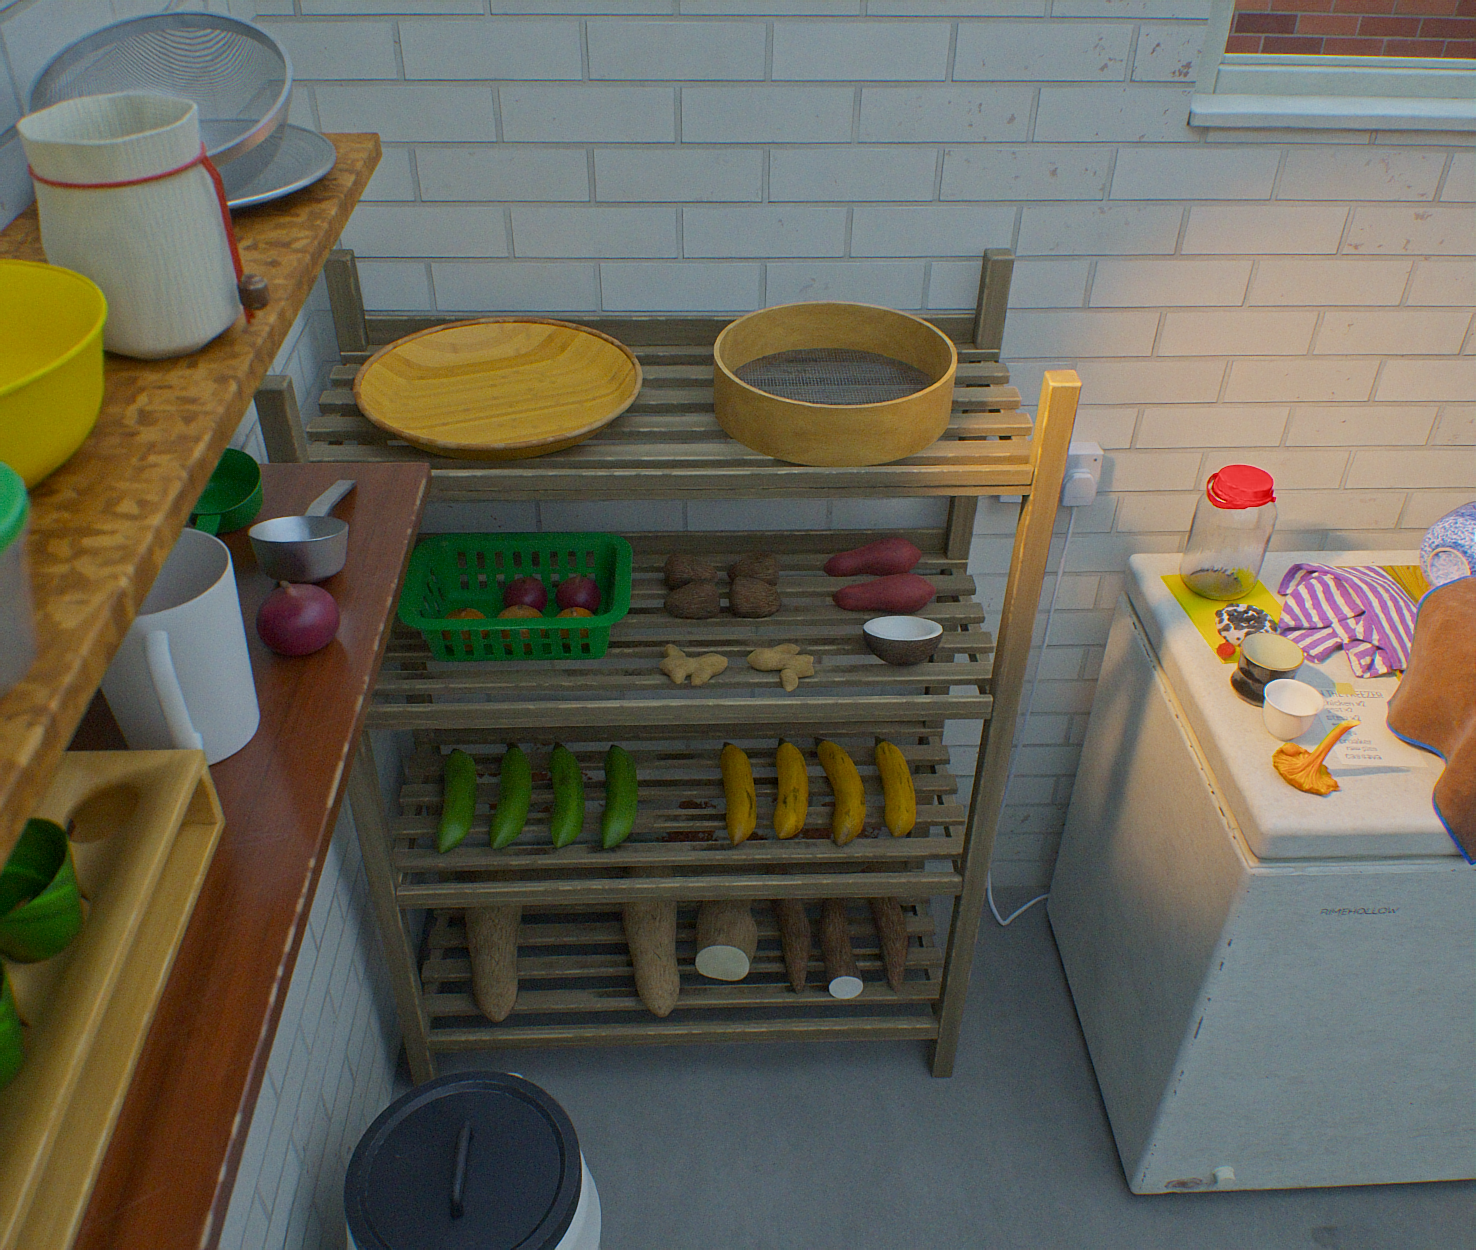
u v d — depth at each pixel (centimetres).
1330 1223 205.6
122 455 71.2
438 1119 168.5
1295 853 157.8
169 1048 80.3
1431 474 204.4
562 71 163.2
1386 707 172.2
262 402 142.9
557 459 157.1
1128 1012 204.1
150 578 64.9
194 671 94.1
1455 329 189.5
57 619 59.6
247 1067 79.3
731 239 176.9
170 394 76.8
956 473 152.1
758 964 228.4
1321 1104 191.5
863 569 198.6
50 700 55.2
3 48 97.6
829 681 180.1
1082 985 227.6
